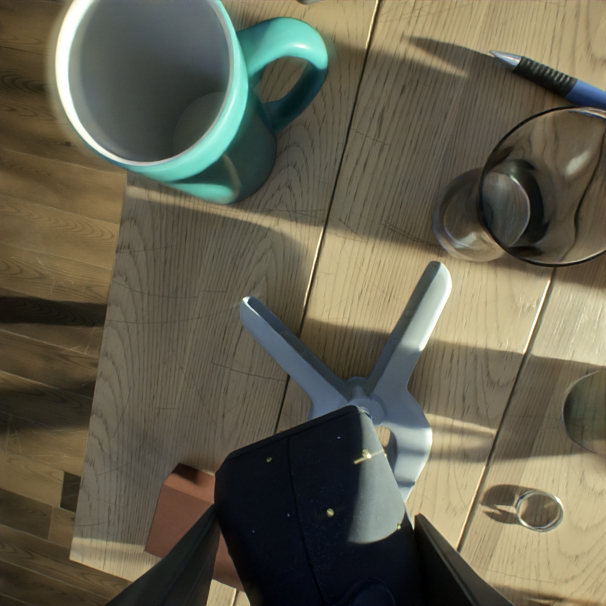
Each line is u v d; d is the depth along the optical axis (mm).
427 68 202
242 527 90
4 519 1293
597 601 227
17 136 1099
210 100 214
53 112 1073
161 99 195
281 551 84
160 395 252
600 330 207
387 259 219
